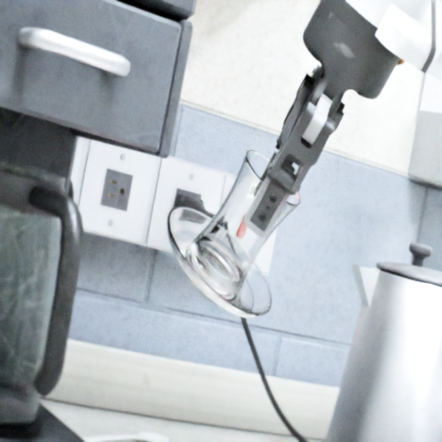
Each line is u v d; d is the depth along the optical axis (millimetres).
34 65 793
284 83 1412
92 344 1269
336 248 1473
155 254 1322
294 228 1433
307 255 1447
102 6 820
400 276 1093
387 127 1510
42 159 998
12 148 981
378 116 1500
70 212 806
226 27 1360
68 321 800
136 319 1312
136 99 840
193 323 1357
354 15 858
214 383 1356
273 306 1422
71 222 803
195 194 1296
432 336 1062
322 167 1453
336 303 1479
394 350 1065
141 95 843
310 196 1445
